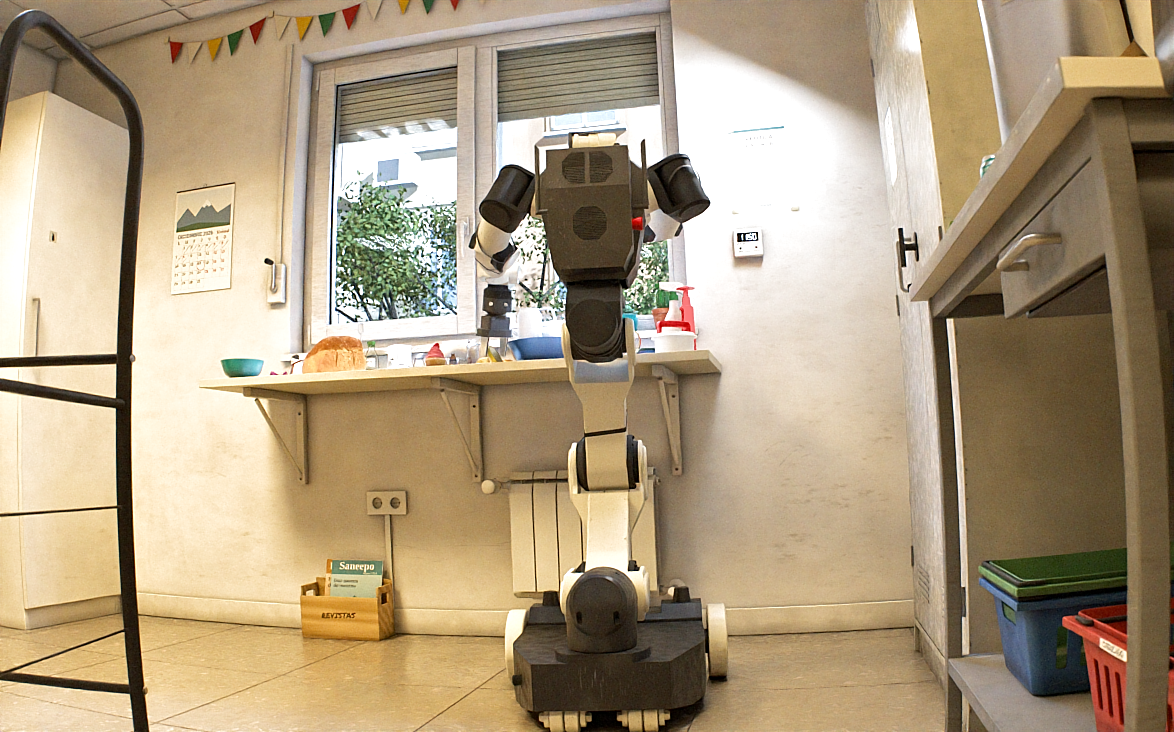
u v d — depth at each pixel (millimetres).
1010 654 1428
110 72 1378
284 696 2212
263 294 3435
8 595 2851
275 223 3462
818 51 3158
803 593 2953
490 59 3487
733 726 1919
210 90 3606
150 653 2641
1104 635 981
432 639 3057
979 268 1246
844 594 2929
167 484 3423
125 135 3585
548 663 1900
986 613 1677
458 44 3521
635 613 1964
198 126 3594
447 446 3228
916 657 2428
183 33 3679
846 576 2935
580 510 2355
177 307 3505
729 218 3144
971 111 1796
